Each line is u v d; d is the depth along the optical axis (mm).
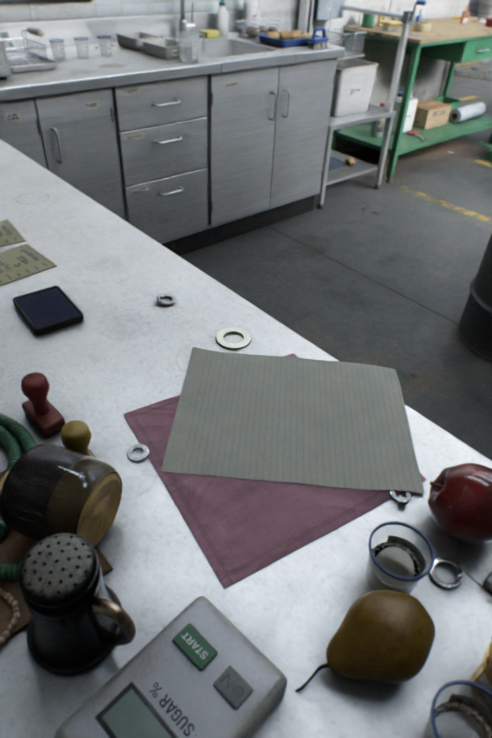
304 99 2780
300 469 577
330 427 628
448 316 2479
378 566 438
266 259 2841
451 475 495
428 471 584
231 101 2490
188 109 2364
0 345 727
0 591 451
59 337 746
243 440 607
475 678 400
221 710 369
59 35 2453
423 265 2856
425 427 636
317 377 697
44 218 1042
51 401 646
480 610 465
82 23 2490
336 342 2287
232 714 367
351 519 531
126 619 368
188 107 2359
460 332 2353
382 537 517
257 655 398
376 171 3970
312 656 430
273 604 462
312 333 2332
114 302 820
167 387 674
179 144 2425
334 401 662
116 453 587
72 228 1012
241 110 2554
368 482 567
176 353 728
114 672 415
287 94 2689
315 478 568
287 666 423
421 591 476
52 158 2082
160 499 542
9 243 953
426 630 397
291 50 2628
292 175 3009
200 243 2889
